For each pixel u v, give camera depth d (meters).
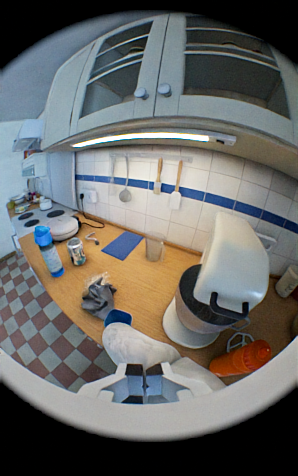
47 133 0.454
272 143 0.160
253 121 0.146
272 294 0.387
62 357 0.497
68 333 0.736
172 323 0.302
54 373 0.316
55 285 0.378
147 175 0.642
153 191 0.632
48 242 0.357
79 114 0.317
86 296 0.352
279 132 0.124
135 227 0.811
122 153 0.648
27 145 0.556
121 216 0.831
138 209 0.749
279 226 0.414
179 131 0.274
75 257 0.481
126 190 0.713
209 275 0.171
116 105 0.254
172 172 0.579
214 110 0.175
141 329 0.303
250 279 0.146
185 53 0.106
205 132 0.248
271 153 0.217
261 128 0.144
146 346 0.075
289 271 0.351
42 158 0.942
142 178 0.661
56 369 0.363
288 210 0.368
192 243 0.672
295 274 0.309
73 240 0.494
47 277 0.398
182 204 0.618
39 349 0.452
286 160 0.197
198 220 0.611
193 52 0.096
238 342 0.234
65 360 0.484
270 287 0.429
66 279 0.420
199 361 0.204
